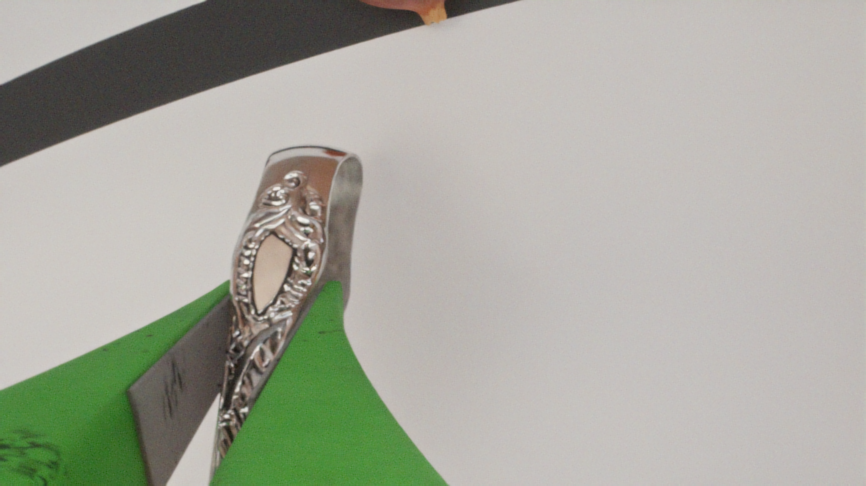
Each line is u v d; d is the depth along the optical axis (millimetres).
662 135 208
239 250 154
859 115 202
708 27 203
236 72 215
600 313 214
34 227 225
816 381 211
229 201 219
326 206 156
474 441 221
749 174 207
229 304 149
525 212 213
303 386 101
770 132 205
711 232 209
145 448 104
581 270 213
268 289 147
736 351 212
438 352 219
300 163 162
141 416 103
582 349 216
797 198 206
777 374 212
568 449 219
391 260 217
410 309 218
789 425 213
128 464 99
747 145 206
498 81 210
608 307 214
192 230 221
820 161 204
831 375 210
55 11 217
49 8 217
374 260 218
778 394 212
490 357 218
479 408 220
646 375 215
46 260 226
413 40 210
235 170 218
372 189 216
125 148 220
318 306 140
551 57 208
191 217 220
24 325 229
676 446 216
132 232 222
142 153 220
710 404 214
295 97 215
